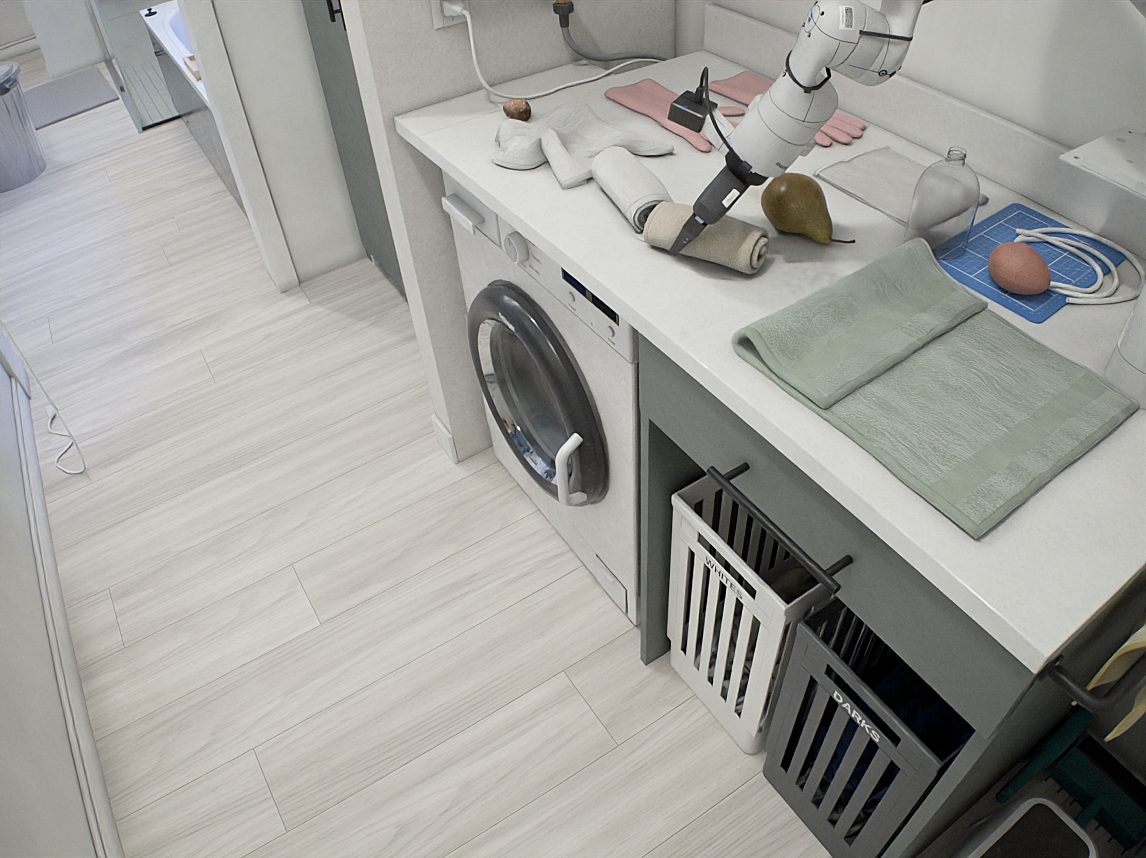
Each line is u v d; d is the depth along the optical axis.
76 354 2.476
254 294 2.637
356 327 2.469
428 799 1.447
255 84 2.204
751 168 0.880
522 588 1.768
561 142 1.218
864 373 0.843
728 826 1.384
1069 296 0.942
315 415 2.198
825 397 0.817
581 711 1.557
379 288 2.611
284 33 2.165
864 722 1.049
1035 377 0.832
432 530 1.895
